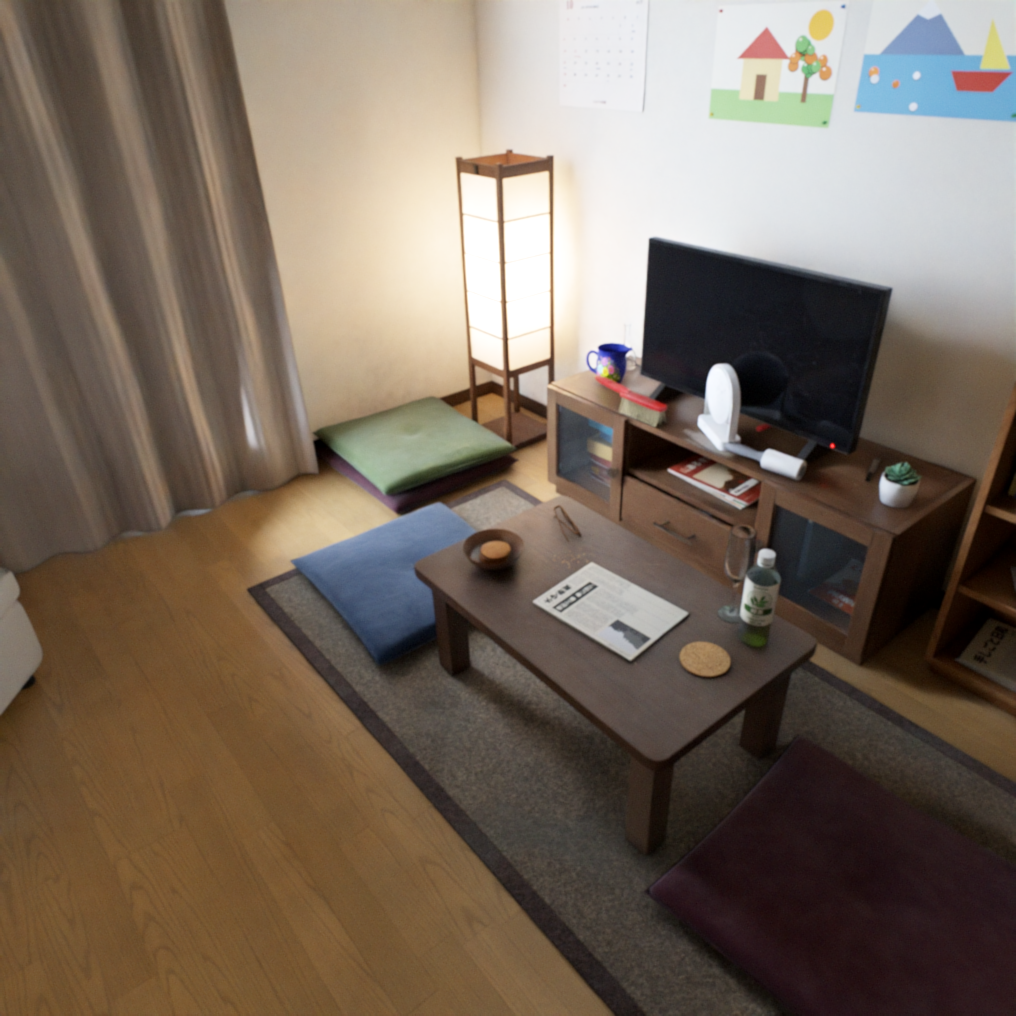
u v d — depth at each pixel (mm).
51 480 2441
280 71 2493
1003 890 1433
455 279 3224
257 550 2571
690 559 2389
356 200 2822
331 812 1708
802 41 1955
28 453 2386
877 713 1888
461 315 3315
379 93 2720
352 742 1873
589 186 2684
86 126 2124
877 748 1798
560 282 2972
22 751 1881
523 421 3257
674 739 1417
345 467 2925
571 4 2466
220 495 2785
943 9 1698
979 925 1380
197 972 1428
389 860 1606
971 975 1312
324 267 2847
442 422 3031
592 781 1746
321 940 1470
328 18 2520
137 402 2494
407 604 2188
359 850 1628
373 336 3089
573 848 1607
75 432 2428
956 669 1918
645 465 2469
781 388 2102
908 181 1879
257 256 2544
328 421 3114
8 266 2134
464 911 1509
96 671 2109
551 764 1789
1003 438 1638
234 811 1718
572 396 2513
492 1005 1364
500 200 2586
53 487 2454
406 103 2795
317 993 1390
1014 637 1972
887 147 1889
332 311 2936
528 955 1435
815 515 1934
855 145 1946
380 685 2019
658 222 2508
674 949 1428
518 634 1672
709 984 1374
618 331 2823
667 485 2361
